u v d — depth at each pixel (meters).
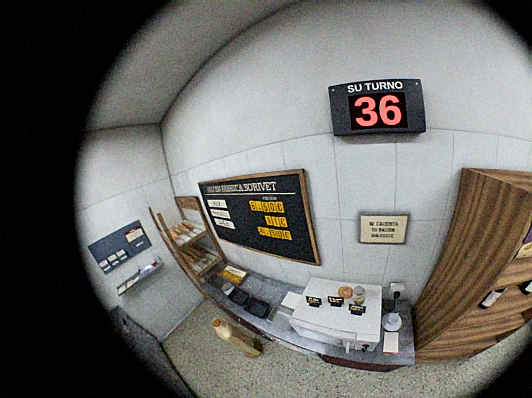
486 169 0.361
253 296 0.890
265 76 0.513
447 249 0.497
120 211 0.598
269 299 0.876
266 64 0.487
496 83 0.232
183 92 0.699
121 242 0.563
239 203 0.821
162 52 0.258
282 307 0.814
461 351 0.403
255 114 0.601
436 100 0.371
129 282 0.520
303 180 0.615
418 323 0.582
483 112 0.309
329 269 0.816
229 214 0.907
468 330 0.383
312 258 0.792
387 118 0.409
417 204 0.530
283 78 0.500
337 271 0.803
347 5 0.286
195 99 0.683
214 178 0.859
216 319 0.707
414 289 0.696
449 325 0.311
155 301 0.755
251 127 0.634
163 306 0.829
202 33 0.307
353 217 0.639
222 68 0.543
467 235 0.365
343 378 0.661
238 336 0.751
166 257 1.090
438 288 0.497
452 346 0.475
